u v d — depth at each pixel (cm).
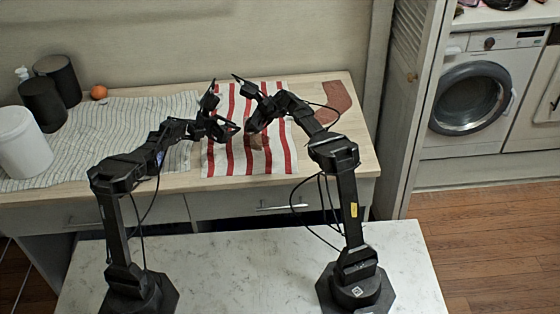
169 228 223.6
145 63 173.2
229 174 143.4
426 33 142.5
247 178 142.1
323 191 149.4
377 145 212.5
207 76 179.4
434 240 223.6
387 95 187.3
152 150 113.9
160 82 179.7
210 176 143.1
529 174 251.8
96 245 139.1
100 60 170.9
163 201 146.8
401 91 172.4
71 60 169.9
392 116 184.8
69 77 163.5
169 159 149.4
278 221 225.9
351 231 110.3
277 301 123.5
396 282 126.1
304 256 133.3
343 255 112.7
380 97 191.0
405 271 128.4
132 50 169.0
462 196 242.6
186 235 140.4
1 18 156.7
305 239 137.5
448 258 216.1
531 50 213.8
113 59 171.0
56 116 157.6
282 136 155.2
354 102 167.0
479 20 197.7
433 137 248.4
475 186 246.8
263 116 139.0
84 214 148.2
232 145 153.0
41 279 217.0
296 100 126.9
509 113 228.3
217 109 167.2
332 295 123.1
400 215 203.3
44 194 140.8
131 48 168.4
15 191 142.2
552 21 199.3
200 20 162.8
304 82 177.1
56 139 158.9
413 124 165.7
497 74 216.2
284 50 174.0
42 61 163.4
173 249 136.9
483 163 259.1
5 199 139.9
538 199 239.1
